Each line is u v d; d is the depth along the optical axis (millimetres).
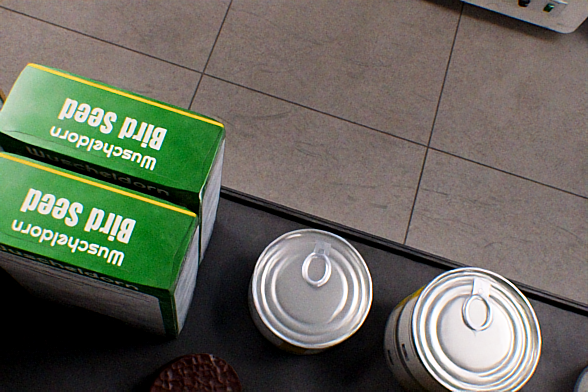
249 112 1732
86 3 1781
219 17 1815
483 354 446
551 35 1921
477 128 1794
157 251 345
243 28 1812
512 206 1730
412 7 1899
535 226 1719
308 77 1786
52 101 366
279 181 1678
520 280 1666
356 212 1675
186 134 368
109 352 489
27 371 478
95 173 369
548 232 1717
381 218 1677
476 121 1801
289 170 1691
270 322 475
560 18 1802
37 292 461
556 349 528
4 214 342
